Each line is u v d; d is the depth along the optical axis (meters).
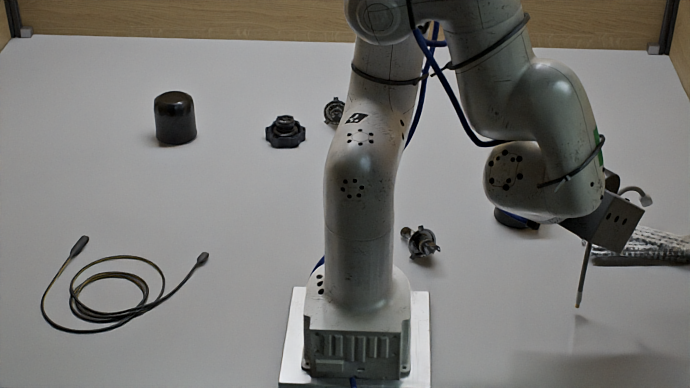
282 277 1.379
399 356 1.173
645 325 1.300
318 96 1.800
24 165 1.611
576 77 0.993
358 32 0.996
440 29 1.953
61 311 1.320
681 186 1.565
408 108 1.179
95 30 1.995
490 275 1.383
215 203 1.524
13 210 1.508
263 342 1.272
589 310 1.324
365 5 0.972
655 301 1.339
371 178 1.087
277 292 1.353
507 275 1.384
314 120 1.730
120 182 1.571
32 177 1.582
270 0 1.939
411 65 1.152
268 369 1.233
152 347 1.264
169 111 1.628
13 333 1.285
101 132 1.695
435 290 1.357
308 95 1.803
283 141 1.650
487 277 1.380
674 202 1.529
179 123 1.641
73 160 1.623
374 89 1.166
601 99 1.792
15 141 1.671
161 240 1.448
